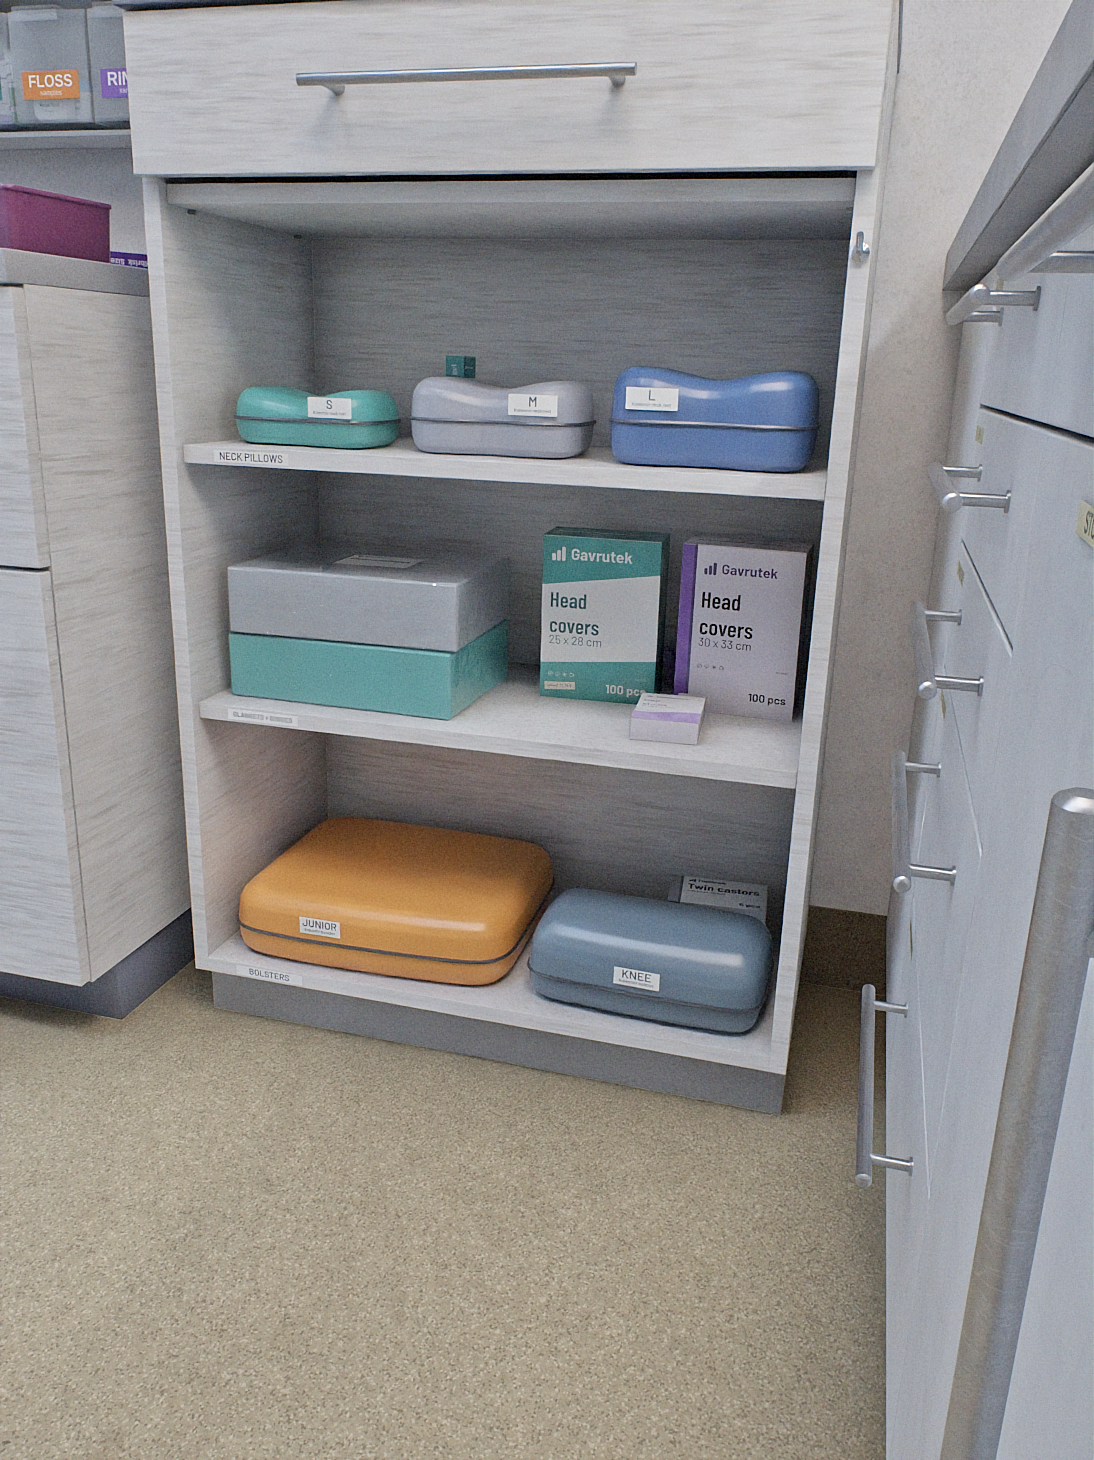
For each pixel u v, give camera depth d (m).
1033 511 0.554
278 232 1.343
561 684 1.340
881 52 0.910
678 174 1.091
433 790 1.588
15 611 1.183
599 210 1.083
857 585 1.368
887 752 1.413
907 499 1.326
